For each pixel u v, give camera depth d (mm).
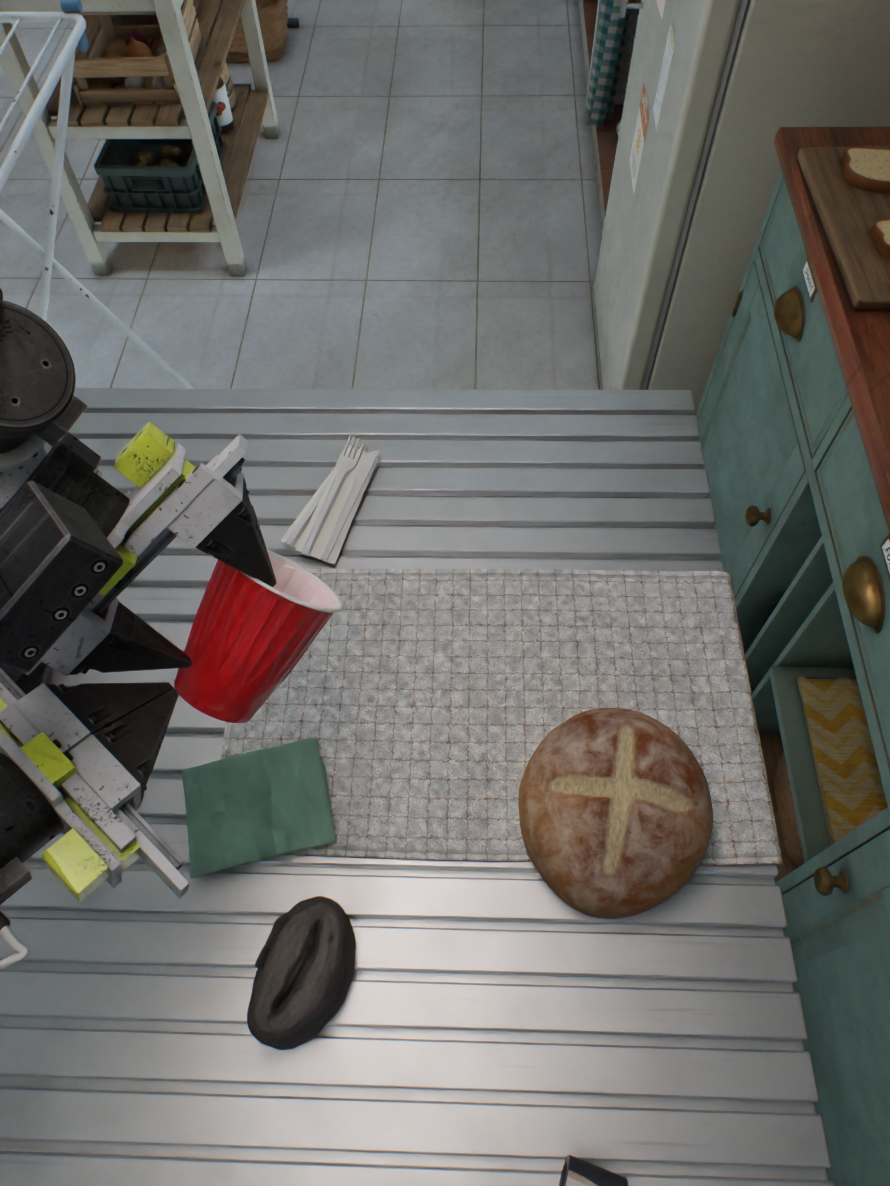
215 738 813
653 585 887
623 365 1859
